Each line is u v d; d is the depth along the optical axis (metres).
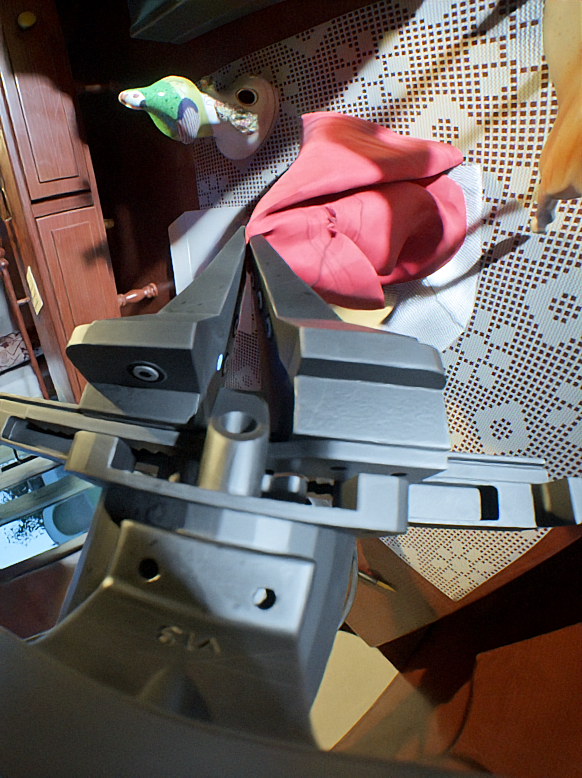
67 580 0.574
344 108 0.131
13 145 0.317
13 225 0.464
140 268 0.553
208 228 0.344
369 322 0.184
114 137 0.428
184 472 0.055
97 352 0.060
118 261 0.625
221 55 0.189
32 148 0.331
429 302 0.128
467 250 0.098
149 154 0.376
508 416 0.094
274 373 0.068
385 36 0.070
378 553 0.231
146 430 0.059
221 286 0.074
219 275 0.078
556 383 0.059
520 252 0.066
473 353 0.116
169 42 0.225
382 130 0.108
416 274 0.124
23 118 0.309
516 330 0.081
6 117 0.295
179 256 0.423
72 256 0.425
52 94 0.301
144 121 0.346
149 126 0.344
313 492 0.058
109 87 0.338
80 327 0.062
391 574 0.211
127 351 0.056
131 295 0.520
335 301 0.109
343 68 0.110
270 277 0.070
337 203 0.096
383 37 0.071
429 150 0.081
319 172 0.088
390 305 0.168
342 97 0.126
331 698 0.240
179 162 0.333
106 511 0.051
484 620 0.130
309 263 0.097
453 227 0.096
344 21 0.083
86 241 0.422
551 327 0.058
